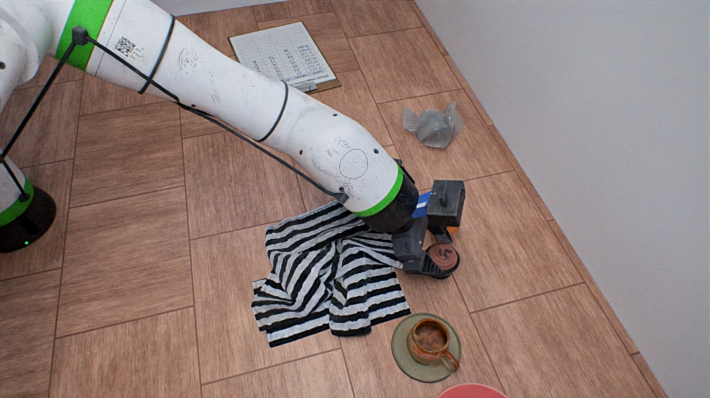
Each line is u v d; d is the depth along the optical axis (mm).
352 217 919
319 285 778
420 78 1185
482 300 822
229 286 832
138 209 930
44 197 906
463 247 887
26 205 848
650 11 613
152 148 1030
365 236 894
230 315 800
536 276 852
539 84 884
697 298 636
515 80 961
